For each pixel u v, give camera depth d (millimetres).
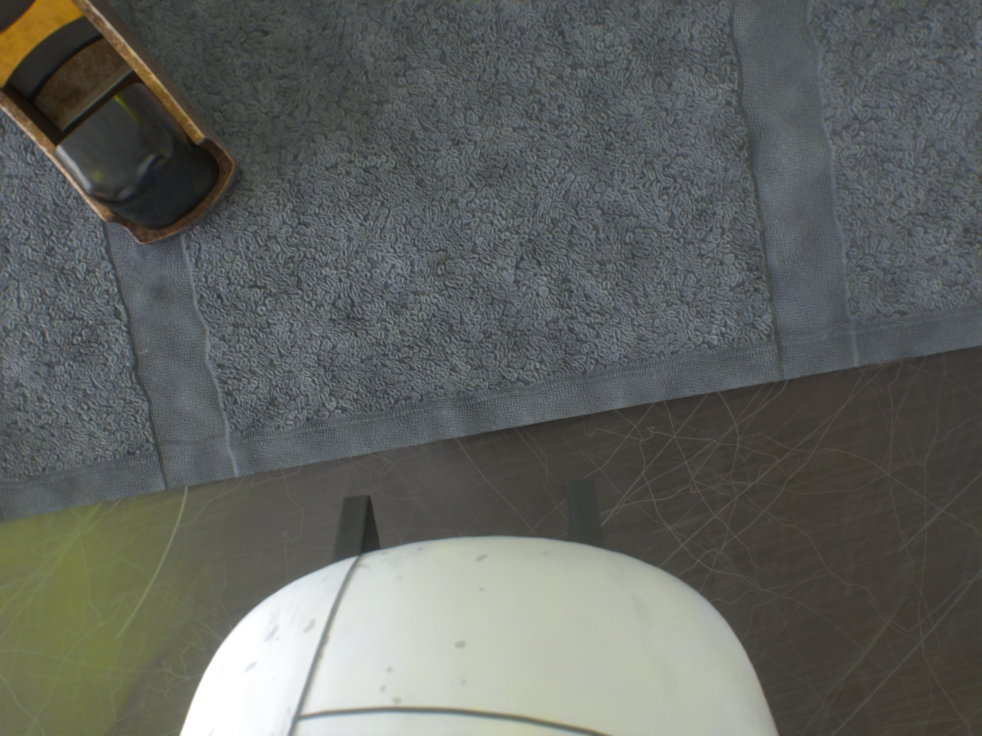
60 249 217
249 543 230
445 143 212
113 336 220
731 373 217
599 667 89
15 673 236
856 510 225
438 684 86
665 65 208
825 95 209
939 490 224
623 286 215
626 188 212
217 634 233
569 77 209
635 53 208
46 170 214
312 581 106
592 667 88
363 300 217
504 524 228
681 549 227
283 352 219
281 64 210
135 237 211
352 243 215
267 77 211
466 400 220
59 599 233
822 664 231
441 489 227
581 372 218
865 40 207
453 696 84
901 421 222
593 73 209
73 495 225
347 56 210
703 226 213
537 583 98
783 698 232
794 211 212
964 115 208
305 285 217
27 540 231
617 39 208
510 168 212
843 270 214
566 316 217
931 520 225
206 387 221
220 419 222
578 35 208
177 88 210
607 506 226
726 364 217
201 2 209
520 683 86
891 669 230
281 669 94
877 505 225
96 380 221
